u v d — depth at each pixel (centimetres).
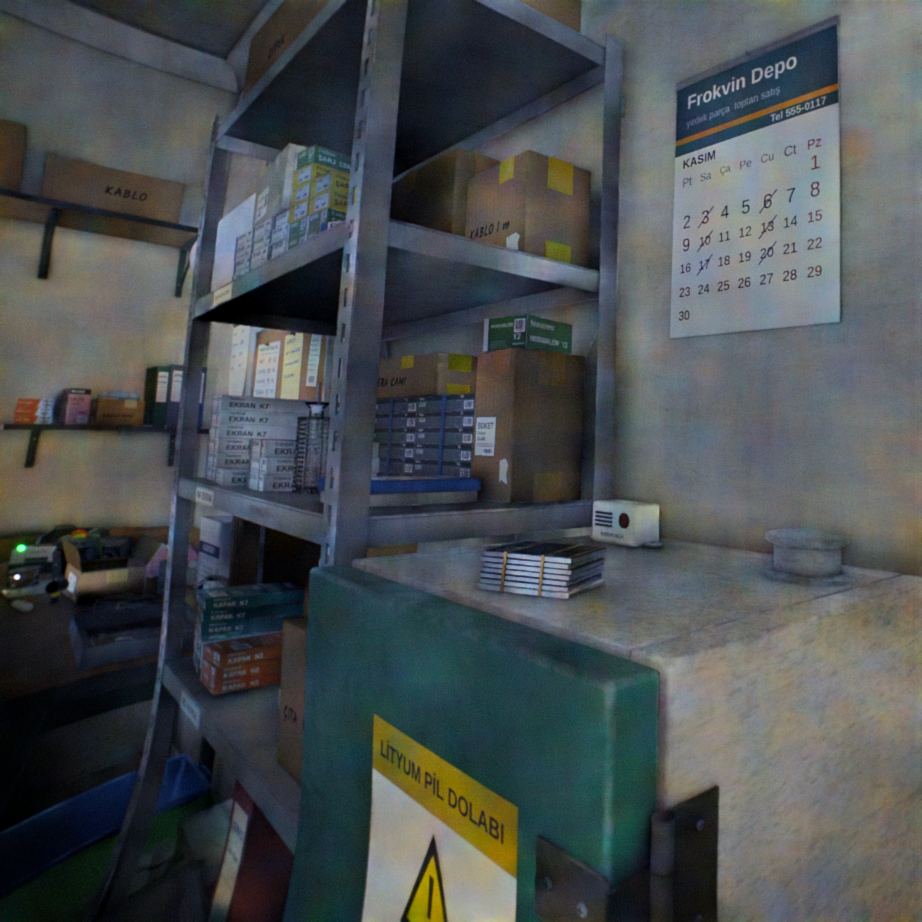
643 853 38.3
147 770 123.3
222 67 285.1
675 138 101.7
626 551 80.8
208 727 100.6
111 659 126.6
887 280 76.1
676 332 96.9
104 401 238.6
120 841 120.8
